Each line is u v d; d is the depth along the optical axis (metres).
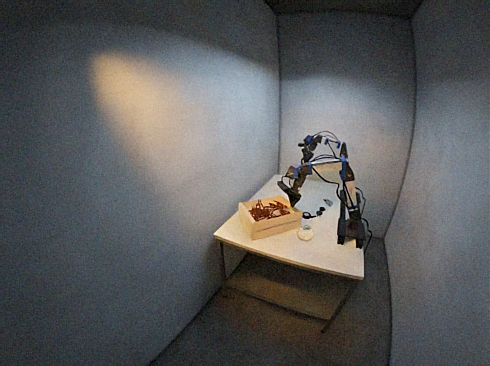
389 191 1.719
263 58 1.518
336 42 1.459
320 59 1.633
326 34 1.471
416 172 1.262
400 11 0.824
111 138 0.581
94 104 0.488
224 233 1.175
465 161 0.523
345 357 0.799
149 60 0.625
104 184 0.587
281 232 1.147
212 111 1.065
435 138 0.902
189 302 1.169
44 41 0.246
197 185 1.075
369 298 1.217
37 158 0.348
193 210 1.080
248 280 1.622
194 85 0.891
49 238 0.400
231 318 1.251
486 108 0.282
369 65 1.382
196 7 0.723
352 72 1.514
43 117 0.339
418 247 0.975
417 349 0.443
